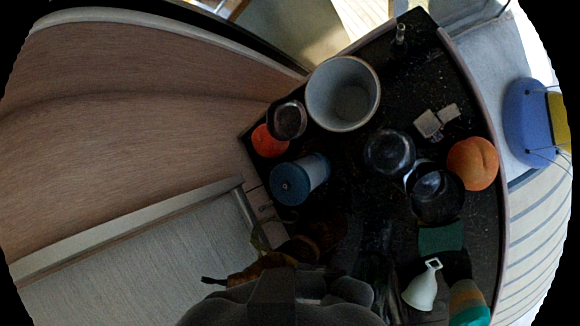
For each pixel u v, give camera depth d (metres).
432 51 0.184
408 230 0.280
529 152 0.326
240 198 0.344
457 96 0.183
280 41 0.590
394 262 0.308
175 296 0.197
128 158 0.231
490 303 0.166
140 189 0.233
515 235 0.499
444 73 0.185
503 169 0.147
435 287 0.224
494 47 0.388
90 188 0.169
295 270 0.126
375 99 0.187
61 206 0.125
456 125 0.196
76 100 0.166
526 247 0.411
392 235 0.300
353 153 0.310
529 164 0.365
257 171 0.459
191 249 0.246
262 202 0.438
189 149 0.333
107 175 0.196
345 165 0.324
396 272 0.309
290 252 0.242
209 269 0.254
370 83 0.205
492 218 0.177
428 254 0.241
